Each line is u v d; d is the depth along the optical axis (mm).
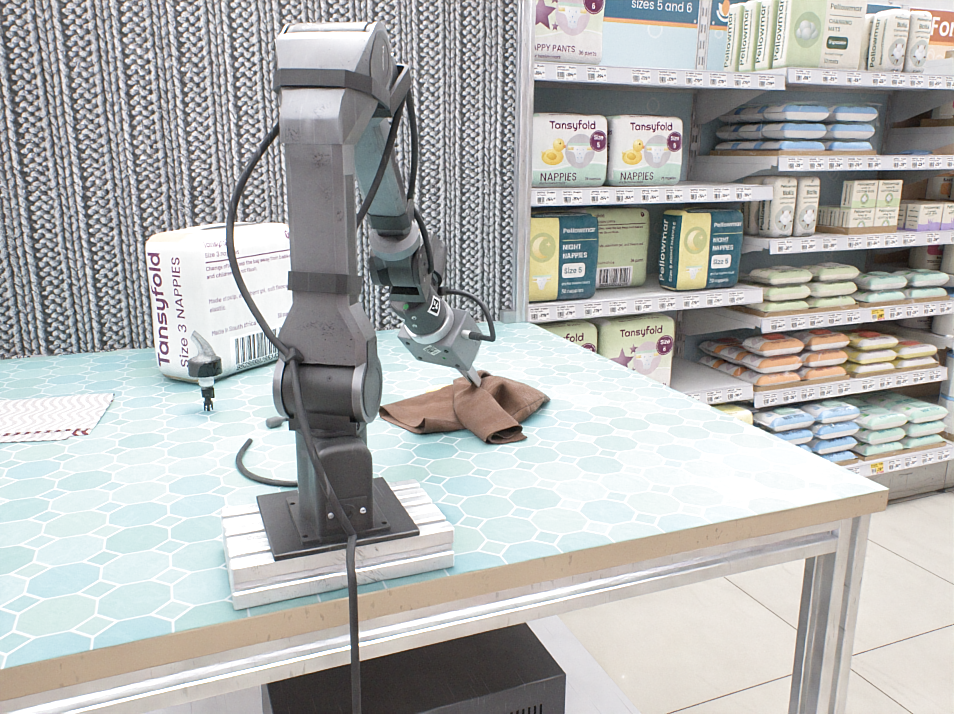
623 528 809
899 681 1915
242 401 1206
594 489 901
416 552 720
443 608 734
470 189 1703
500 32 1638
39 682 602
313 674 1228
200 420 1120
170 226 1498
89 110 1402
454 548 765
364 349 676
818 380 2687
